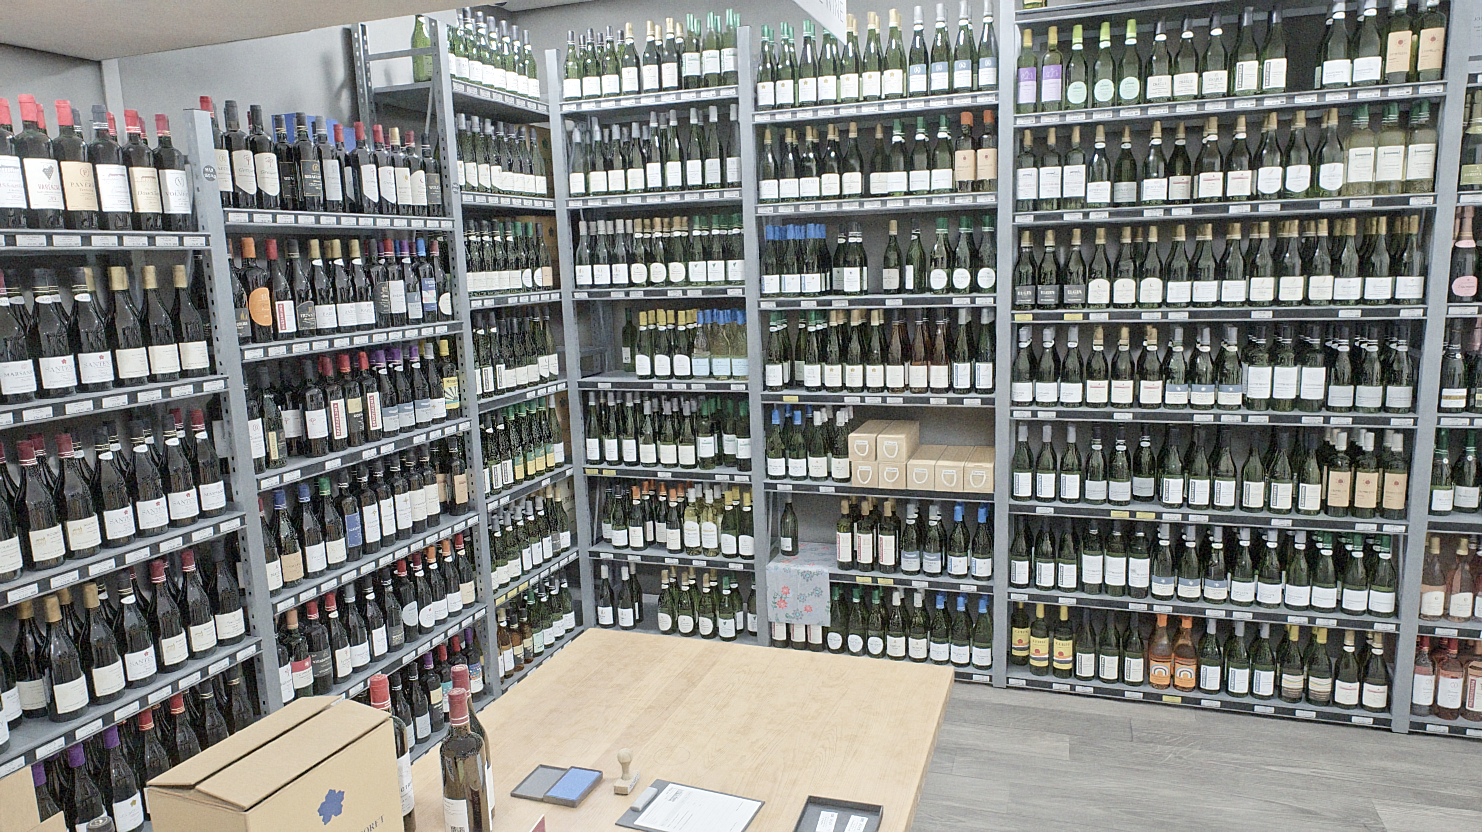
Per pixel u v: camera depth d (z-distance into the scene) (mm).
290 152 2928
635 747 1995
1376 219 3283
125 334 2354
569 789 1818
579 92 4086
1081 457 4016
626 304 4595
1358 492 3352
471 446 3667
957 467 3757
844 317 4047
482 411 3704
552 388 4199
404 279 3340
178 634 2507
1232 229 3362
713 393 4524
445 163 3491
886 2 3963
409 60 3863
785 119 3769
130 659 2396
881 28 3988
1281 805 3011
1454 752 3283
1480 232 3216
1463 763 3213
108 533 2336
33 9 2128
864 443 3876
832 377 3909
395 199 3256
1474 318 3260
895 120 3675
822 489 3988
